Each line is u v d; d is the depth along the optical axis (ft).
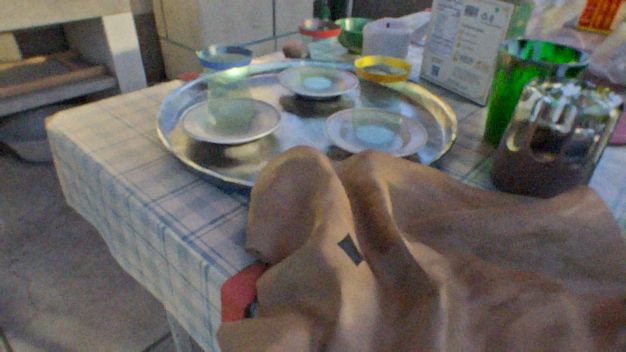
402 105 1.732
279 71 1.996
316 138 1.465
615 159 1.422
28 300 3.786
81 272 4.087
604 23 2.870
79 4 4.881
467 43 1.746
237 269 0.946
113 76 5.638
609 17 2.837
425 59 1.982
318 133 1.498
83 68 5.865
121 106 1.665
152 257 1.206
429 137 1.497
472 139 1.515
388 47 1.922
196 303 1.079
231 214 1.111
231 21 6.498
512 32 1.589
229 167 1.289
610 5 2.808
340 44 2.310
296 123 1.561
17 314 3.657
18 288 3.898
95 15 5.060
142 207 1.134
